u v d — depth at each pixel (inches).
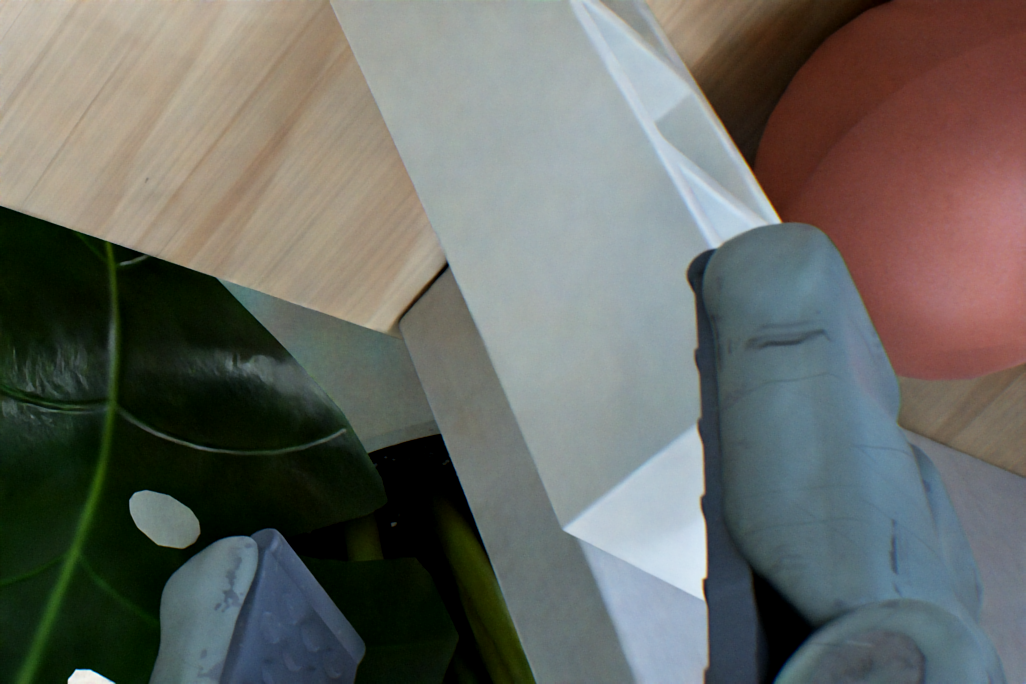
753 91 11.30
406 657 18.20
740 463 5.01
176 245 11.35
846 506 4.70
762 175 10.49
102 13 10.00
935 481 5.93
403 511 36.80
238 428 17.17
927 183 9.51
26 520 15.26
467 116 8.57
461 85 8.68
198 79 10.45
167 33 10.18
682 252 7.32
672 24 10.78
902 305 9.79
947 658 4.04
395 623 18.05
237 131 10.78
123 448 16.25
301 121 10.82
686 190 7.49
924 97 9.58
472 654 35.83
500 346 7.90
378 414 34.62
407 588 18.12
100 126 10.57
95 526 15.93
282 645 6.91
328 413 18.04
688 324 7.17
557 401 7.55
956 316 9.69
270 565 7.02
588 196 7.82
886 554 4.58
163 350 16.95
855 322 5.50
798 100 10.31
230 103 10.62
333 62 10.54
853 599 4.44
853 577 4.49
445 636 18.38
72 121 10.51
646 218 7.53
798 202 10.10
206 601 6.93
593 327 7.54
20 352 15.86
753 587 4.68
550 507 10.52
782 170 10.25
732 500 4.93
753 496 4.88
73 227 11.10
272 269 11.65
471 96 8.60
